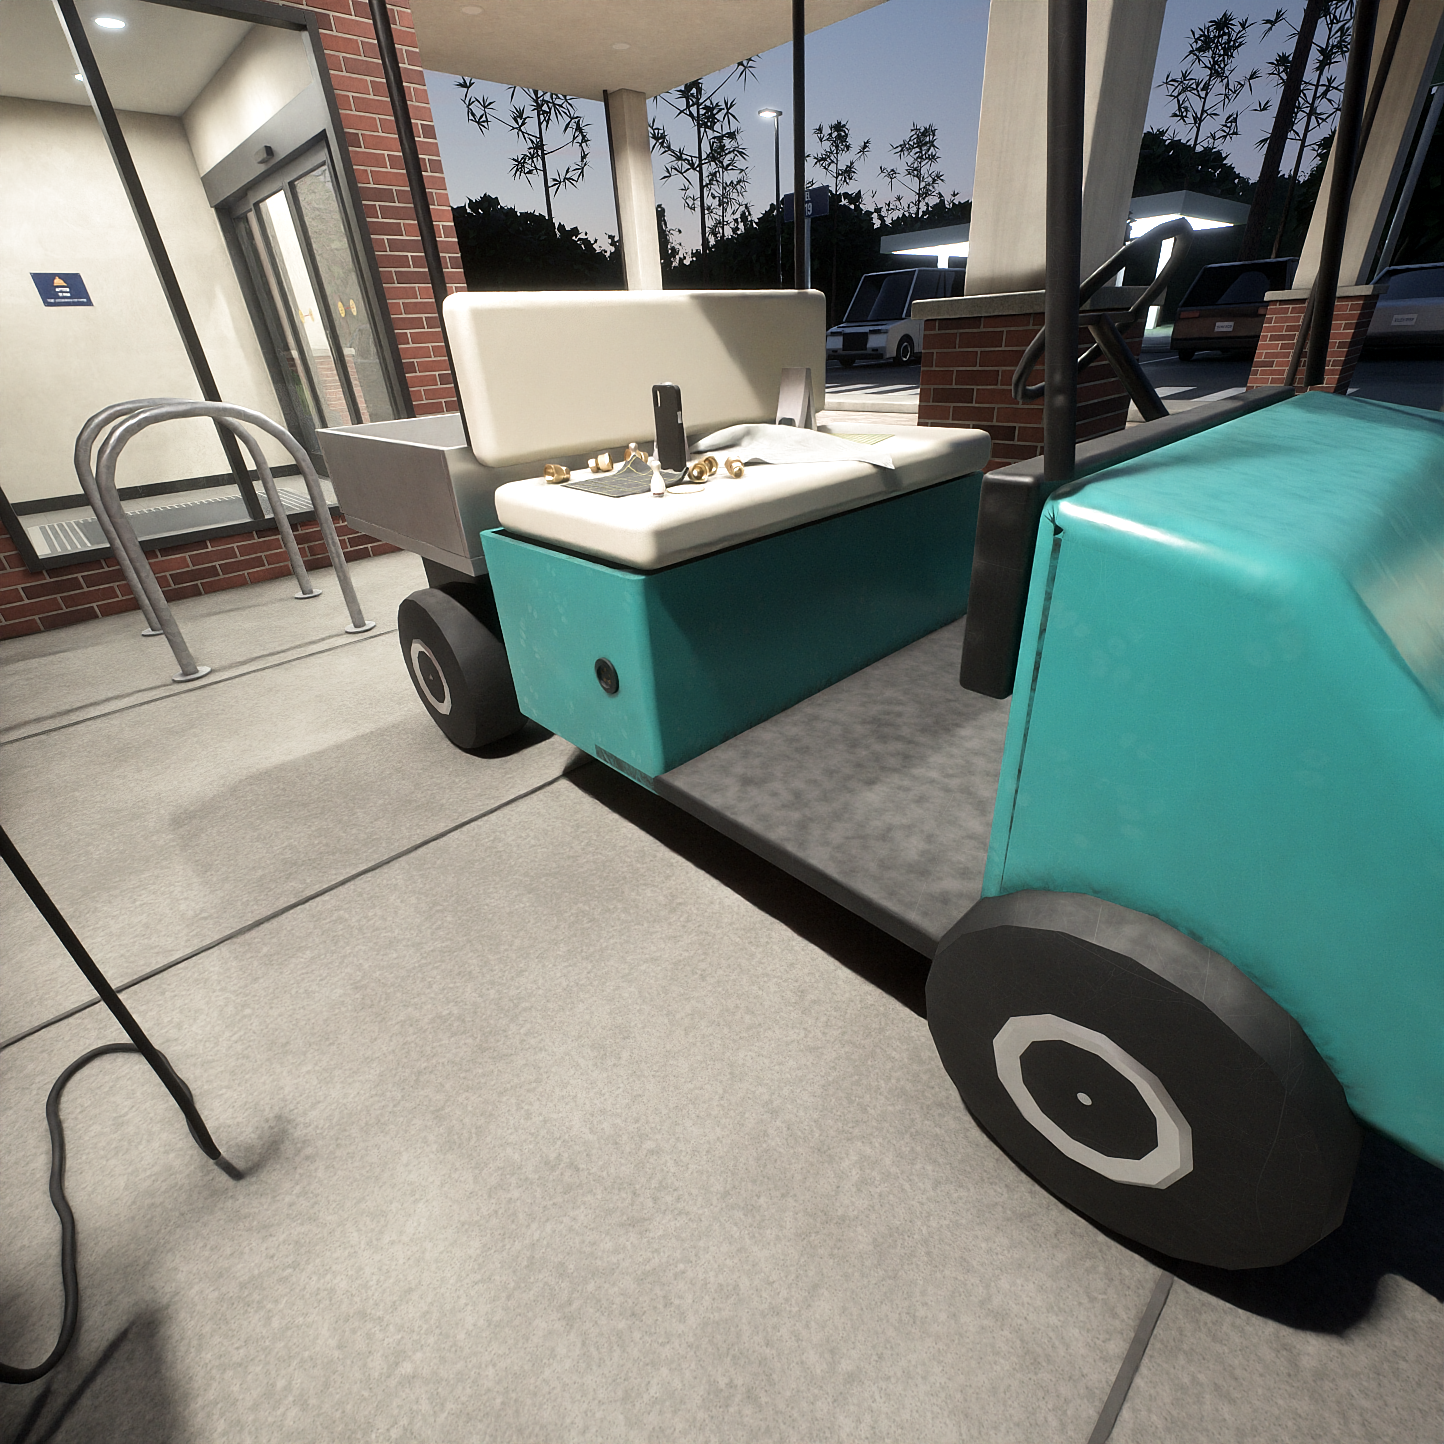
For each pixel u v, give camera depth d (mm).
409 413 3847
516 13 7851
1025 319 2681
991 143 2639
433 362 3856
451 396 3975
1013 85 2524
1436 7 5031
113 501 2277
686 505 1131
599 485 1279
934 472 1569
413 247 3621
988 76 2567
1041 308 2593
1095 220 2612
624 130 10632
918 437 1632
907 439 1613
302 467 2610
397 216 3531
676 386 1307
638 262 11436
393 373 3764
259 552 3579
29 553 3002
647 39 8734
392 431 2038
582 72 9683
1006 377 2809
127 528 2323
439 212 3651
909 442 1571
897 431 1741
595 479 1330
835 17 8420
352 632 2895
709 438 1579
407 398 3816
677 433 1342
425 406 3898
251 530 3519
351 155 3330
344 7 3148
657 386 1335
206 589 3475
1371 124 5341
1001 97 2563
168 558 3335
